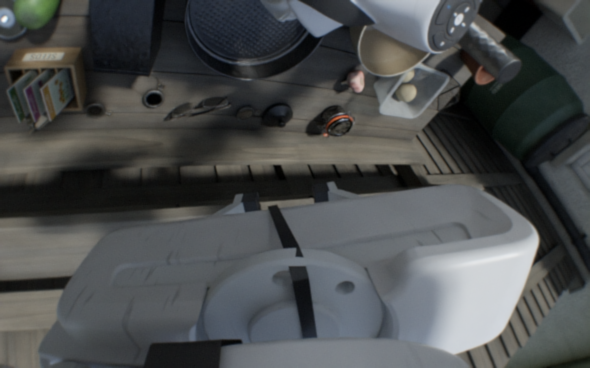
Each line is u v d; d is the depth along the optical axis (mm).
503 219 93
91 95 484
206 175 755
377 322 91
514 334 819
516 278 78
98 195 572
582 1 1019
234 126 704
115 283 99
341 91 710
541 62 1080
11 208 464
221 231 124
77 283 95
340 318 89
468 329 85
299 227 120
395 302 76
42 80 357
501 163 1630
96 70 352
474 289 77
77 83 397
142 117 581
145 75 383
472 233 97
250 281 80
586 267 1188
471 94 1377
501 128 1251
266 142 726
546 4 968
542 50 1368
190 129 657
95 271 102
